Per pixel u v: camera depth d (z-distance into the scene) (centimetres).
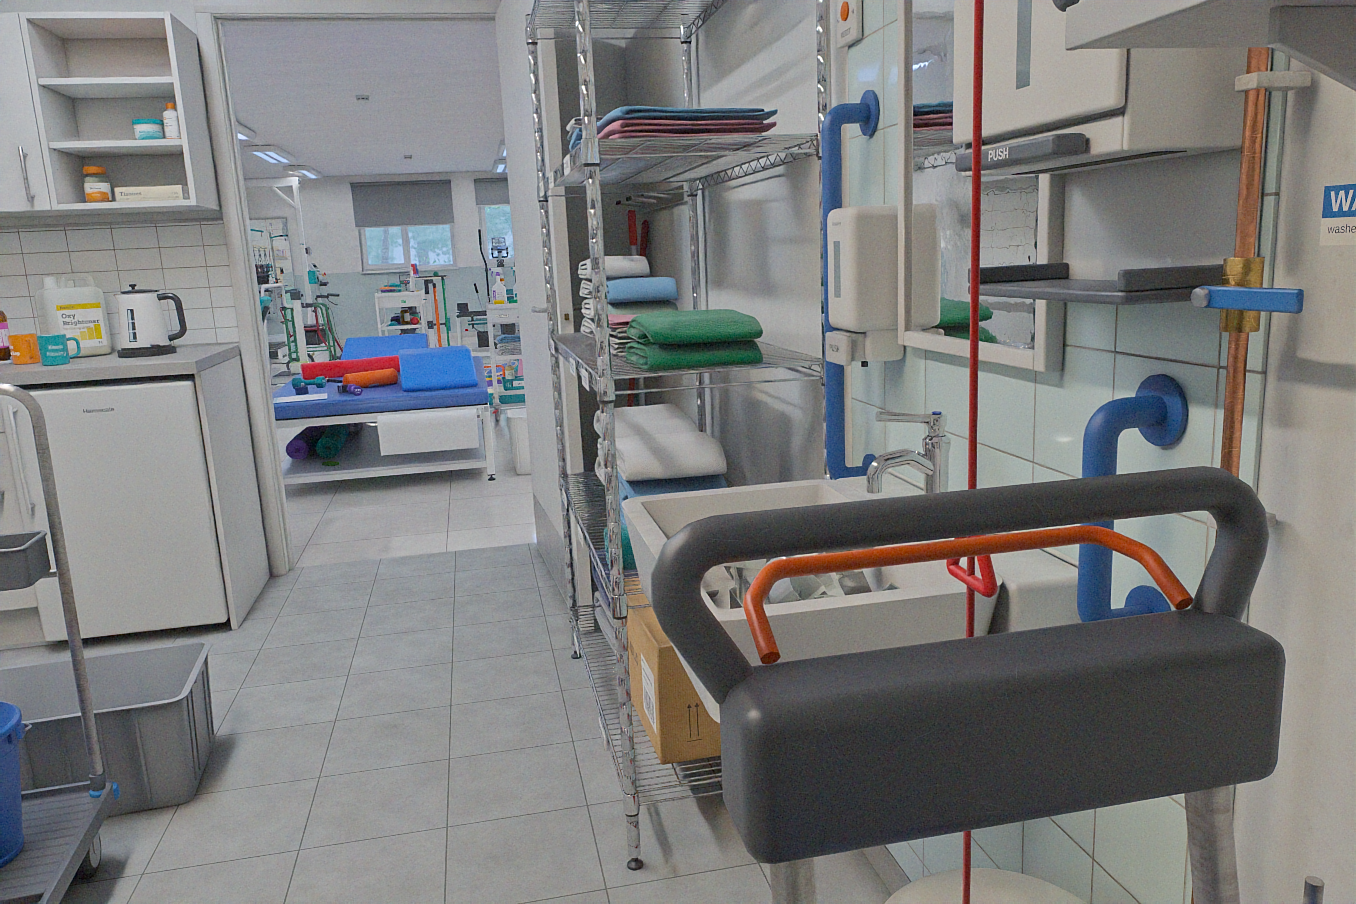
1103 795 54.4
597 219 168.2
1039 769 53.2
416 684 282.9
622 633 183.4
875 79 157.9
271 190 1451.0
